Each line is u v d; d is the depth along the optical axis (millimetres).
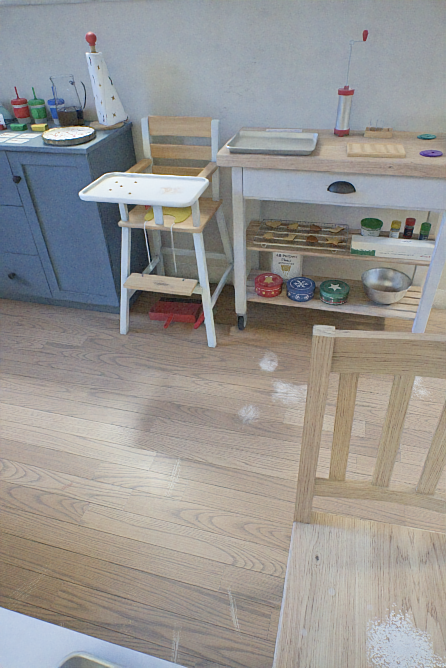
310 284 2110
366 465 1598
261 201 2243
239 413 1814
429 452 817
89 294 2325
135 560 1363
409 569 874
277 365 2032
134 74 2038
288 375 1978
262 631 1201
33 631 540
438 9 1625
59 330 2302
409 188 1609
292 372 1992
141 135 2201
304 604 832
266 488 1541
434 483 852
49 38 2040
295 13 1745
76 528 1451
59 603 1274
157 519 1465
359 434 1708
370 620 807
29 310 2457
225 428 1755
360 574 870
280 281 2141
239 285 2055
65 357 2131
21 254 2278
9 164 1978
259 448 1674
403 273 2079
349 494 901
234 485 1554
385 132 1771
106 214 2069
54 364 2094
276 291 2129
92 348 2177
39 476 1612
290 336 2195
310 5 1717
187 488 1552
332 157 1614
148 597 1278
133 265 2407
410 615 811
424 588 846
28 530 1451
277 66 1870
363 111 1886
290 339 2176
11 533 1445
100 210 2020
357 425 1743
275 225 2078
